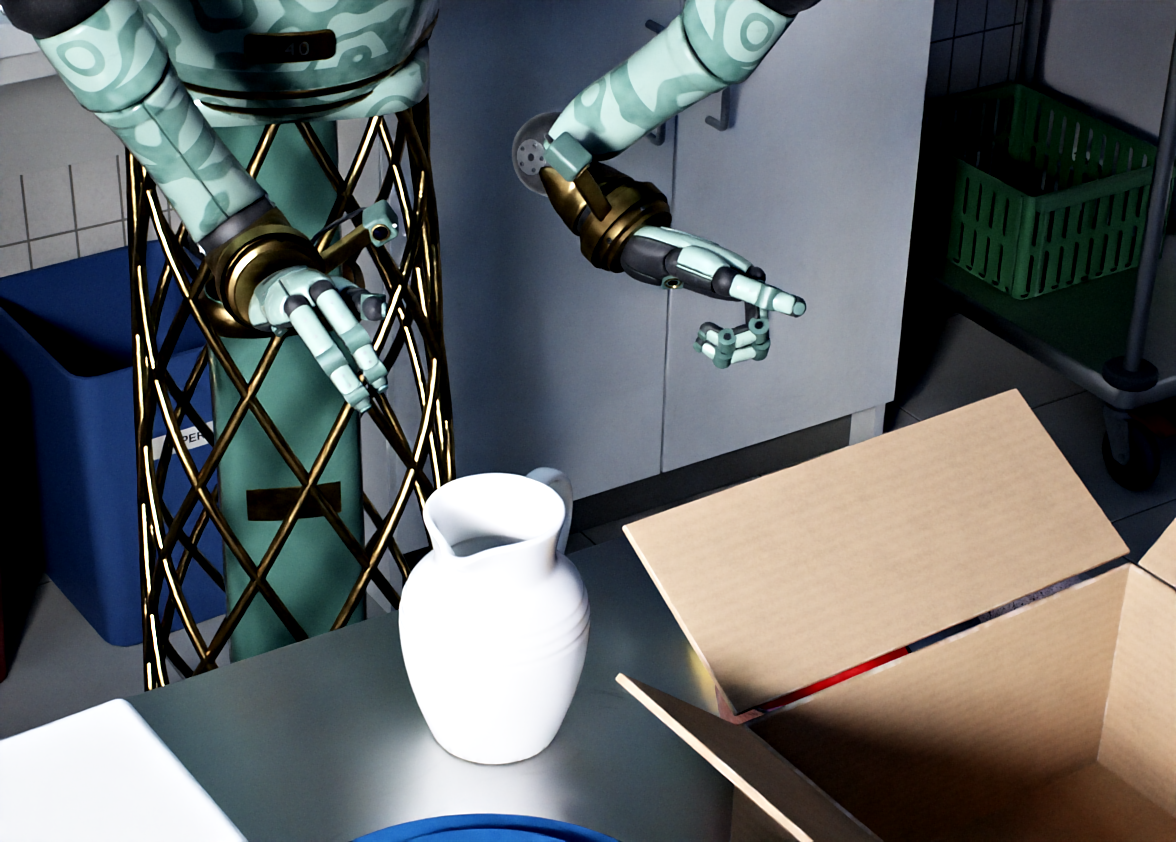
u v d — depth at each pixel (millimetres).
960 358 3506
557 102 2624
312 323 1247
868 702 1096
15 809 1142
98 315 2885
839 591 1106
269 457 1840
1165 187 2923
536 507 1220
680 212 2800
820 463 1148
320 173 1732
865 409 3206
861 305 3047
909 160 2977
